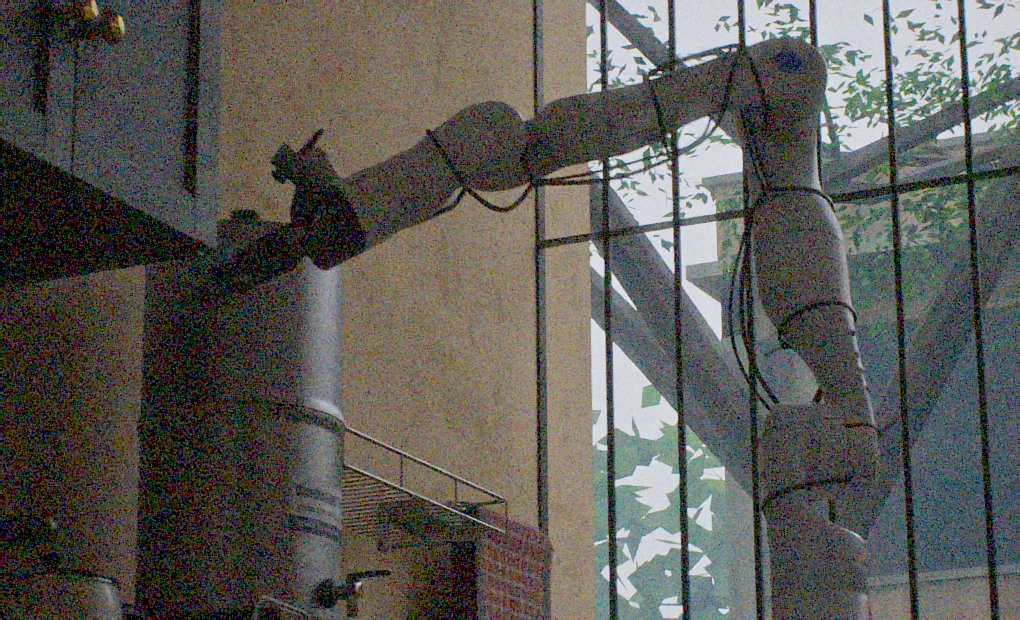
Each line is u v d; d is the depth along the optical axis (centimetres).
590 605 435.1
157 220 288.5
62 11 276.7
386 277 387.5
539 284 432.4
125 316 326.7
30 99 271.8
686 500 413.7
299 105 371.4
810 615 264.1
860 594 266.1
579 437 439.7
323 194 280.3
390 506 355.0
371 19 393.7
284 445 304.4
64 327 315.1
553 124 286.7
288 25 371.5
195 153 297.1
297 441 305.5
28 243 294.7
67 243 294.8
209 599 298.3
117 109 285.6
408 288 393.1
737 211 420.8
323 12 381.0
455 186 283.2
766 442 271.9
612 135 287.5
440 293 402.0
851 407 272.0
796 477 267.1
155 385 309.2
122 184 283.2
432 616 386.7
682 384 418.3
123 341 325.6
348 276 377.5
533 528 400.2
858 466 269.3
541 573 401.9
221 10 305.7
